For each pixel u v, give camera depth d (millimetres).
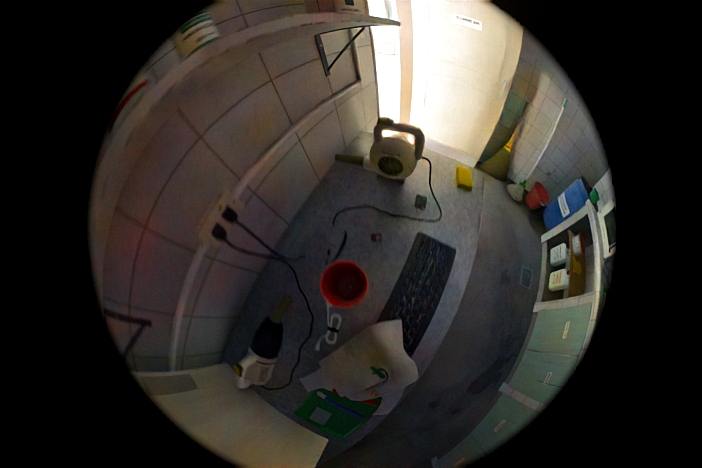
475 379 659
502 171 1211
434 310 355
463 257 406
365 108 624
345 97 475
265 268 488
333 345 368
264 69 198
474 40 327
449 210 471
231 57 72
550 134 507
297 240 510
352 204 531
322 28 125
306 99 348
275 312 382
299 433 195
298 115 359
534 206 1046
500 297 911
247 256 411
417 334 332
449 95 912
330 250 451
